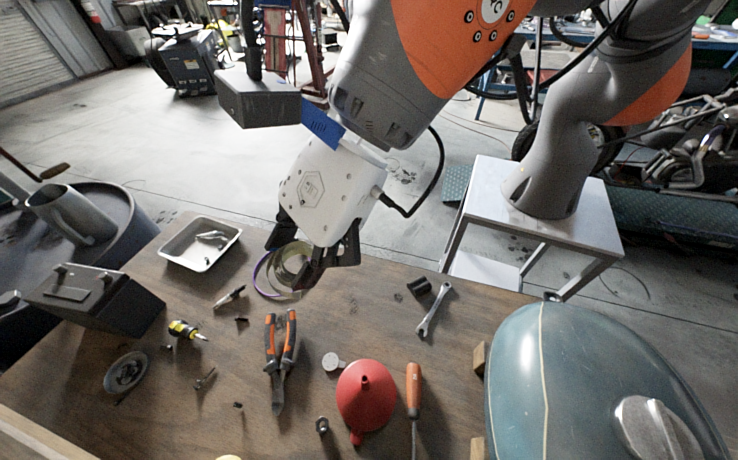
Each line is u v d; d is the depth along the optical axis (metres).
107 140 2.941
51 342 0.566
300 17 2.707
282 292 0.294
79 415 0.476
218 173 2.475
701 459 0.242
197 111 3.423
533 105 0.348
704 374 1.274
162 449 0.442
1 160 2.695
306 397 0.489
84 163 2.631
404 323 0.581
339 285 0.648
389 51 0.188
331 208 0.240
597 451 0.265
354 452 0.435
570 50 4.938
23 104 3.678
